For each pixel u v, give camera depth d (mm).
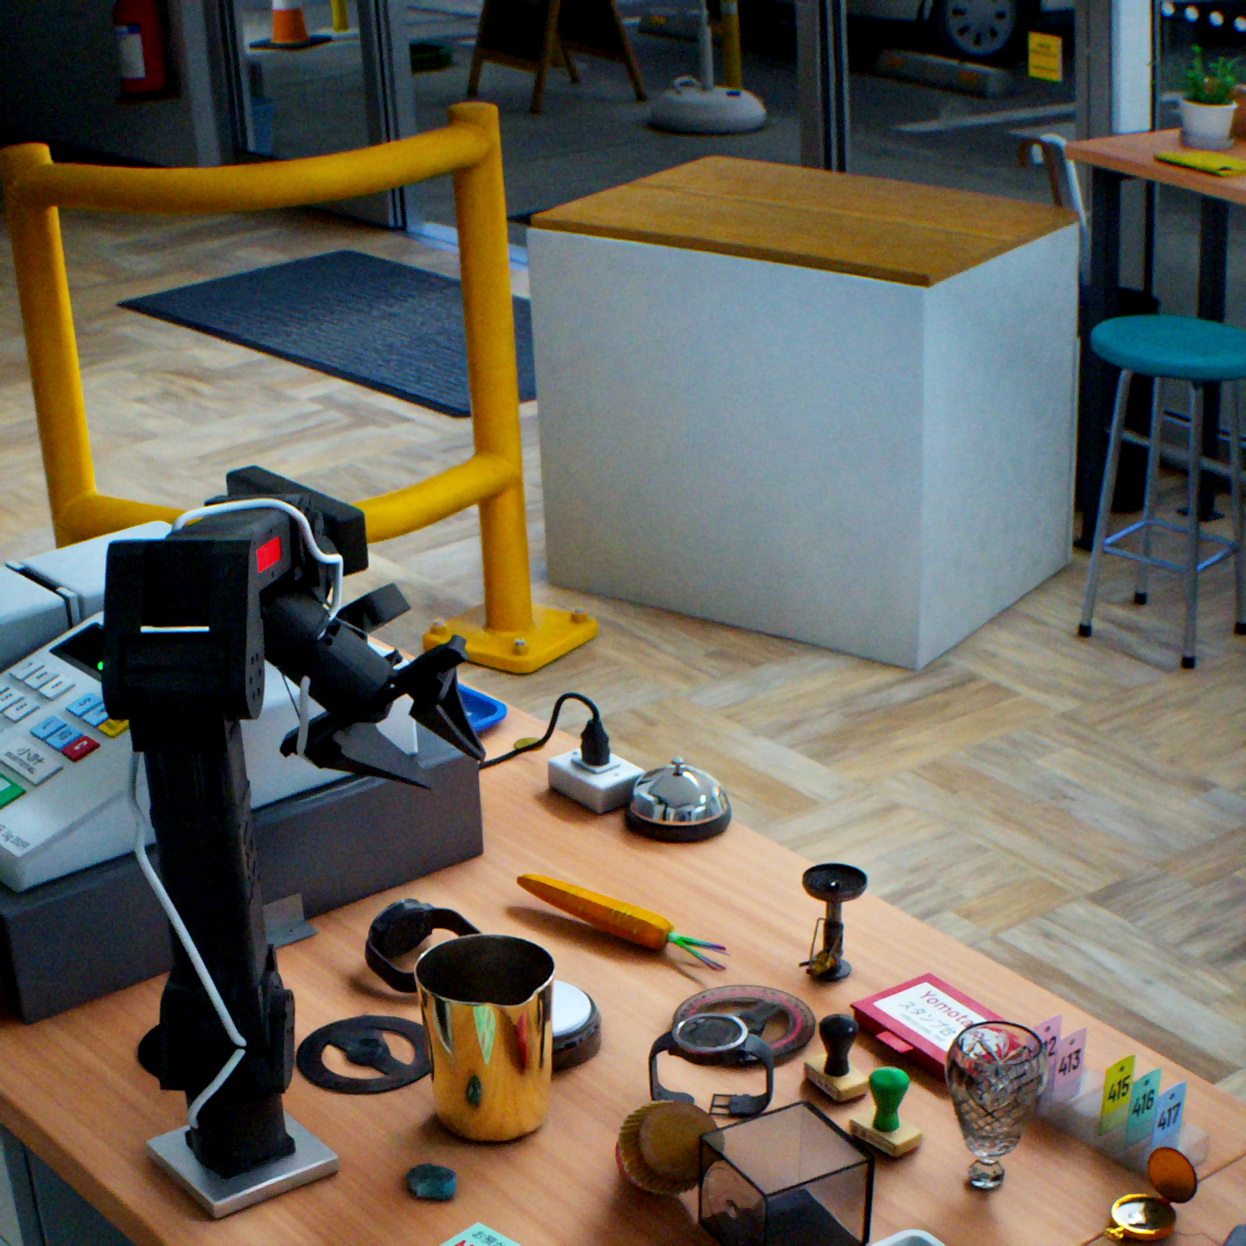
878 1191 1637
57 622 2025
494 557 4276
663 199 4234
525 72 8974
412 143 3680
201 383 5798
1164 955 3440
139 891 1865
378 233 6904
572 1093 1753
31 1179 1895
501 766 2162
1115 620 4379
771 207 4161
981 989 1825
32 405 5766
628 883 1983
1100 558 4221
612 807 2079
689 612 4467
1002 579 4374
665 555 4423
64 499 4131
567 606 4536
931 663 4257
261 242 6906
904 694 4160
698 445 4231
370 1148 1717
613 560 4503
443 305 6207
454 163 3745
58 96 8007
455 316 6116
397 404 5561
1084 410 4696
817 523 4176
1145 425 4701
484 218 3866
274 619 1716
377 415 5504
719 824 2031
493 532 4244
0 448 5519
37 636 2022
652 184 4336
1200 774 3876
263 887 1928
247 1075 1657
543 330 4282
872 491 4065
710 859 2006
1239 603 4272
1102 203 4181
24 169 3744
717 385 4129
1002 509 4273
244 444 5400
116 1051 1838
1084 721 4047
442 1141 1718
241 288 6470
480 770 2158
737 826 2048
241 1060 1672
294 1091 1779
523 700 4220
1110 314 4328
